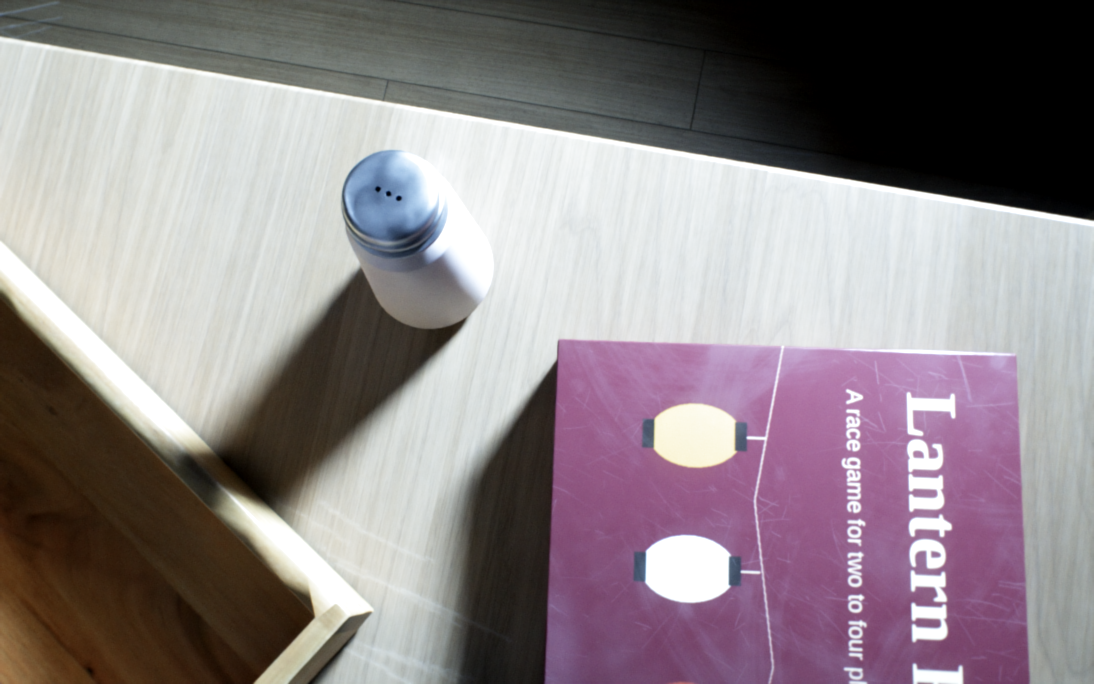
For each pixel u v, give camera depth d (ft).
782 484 1.483
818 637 1.440
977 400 1.488
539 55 4.265
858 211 1.663
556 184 1.704
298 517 1.627
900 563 1.452
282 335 1.685
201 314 1.700
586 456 1.508
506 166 1.715
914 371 1.501
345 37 4.336
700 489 1.489
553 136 1.720
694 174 1.692
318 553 1.614
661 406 1.515
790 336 1.631
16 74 1.805
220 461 1.614
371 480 1.631
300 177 1.735
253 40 4.361
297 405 1.661
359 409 1.654
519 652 1.567
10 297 1.541
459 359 1.659
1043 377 1.594
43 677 1.568
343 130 1.746
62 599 1.588
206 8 4.403
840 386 1.504
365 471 1.634
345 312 1.685
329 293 1.693
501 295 1.674
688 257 1.666
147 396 1.595
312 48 4.337
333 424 1.652
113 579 1.589
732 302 1.648
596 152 1.710
